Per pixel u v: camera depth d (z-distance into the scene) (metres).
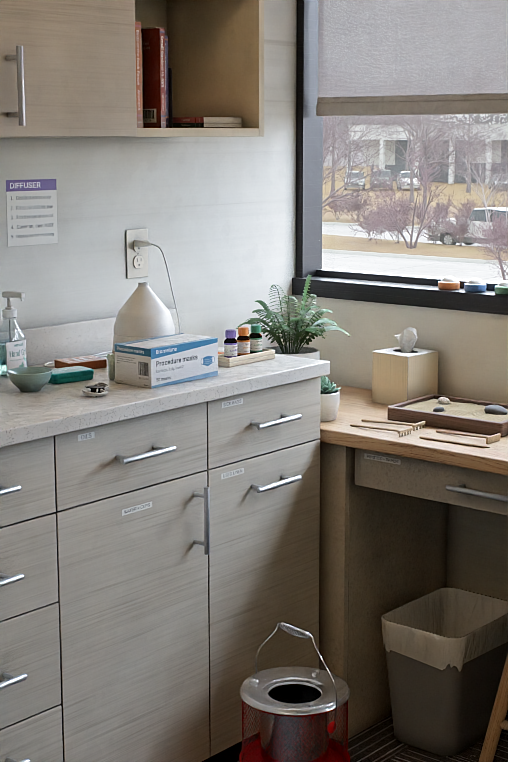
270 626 2.982
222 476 2.798
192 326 3.351
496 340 3.260
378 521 3.180
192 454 2.720
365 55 3.442
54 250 2.980
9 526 2.375
